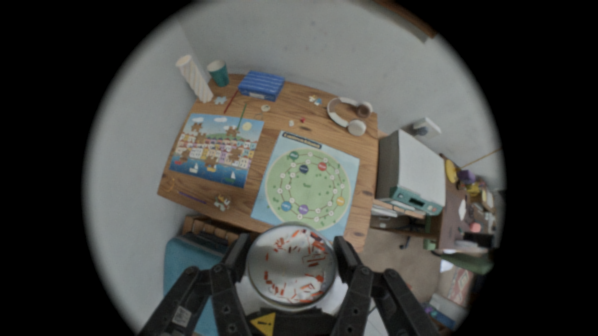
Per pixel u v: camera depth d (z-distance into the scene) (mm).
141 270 363
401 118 511
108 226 224
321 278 93
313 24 250
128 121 239
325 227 430
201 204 398
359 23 210
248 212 413
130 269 304
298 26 265
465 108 264
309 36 294
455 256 544
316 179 447
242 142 434
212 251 510
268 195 424
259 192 422
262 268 98
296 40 317
